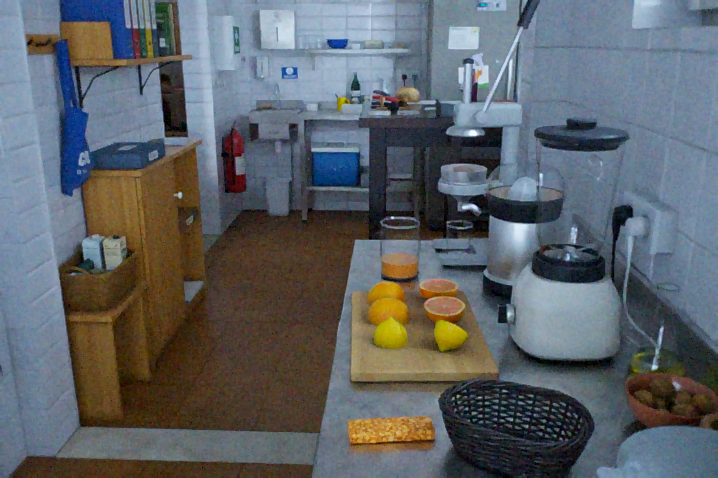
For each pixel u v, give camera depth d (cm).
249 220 552.9
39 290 227.7
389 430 91.9
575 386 106.2
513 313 118.4
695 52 112.0
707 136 107.0
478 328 122.9
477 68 475.6
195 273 380.6
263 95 559.0
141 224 281.0
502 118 156.8
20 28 214.3
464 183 158.8
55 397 239.5
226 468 232.7
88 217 281.1
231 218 544.9
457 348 114.9
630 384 97.7
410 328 123.0
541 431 91.6
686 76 114.9
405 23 536.7
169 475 229.0
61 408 244.0
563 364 113.4
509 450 81.1
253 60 551.2
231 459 237.6
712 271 104.8
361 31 540.2
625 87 144.7
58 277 240.3
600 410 99.3
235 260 452.6
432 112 315.5
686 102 114.8
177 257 324.0
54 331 238.3
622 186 145.9
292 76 553.1
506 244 140.4
